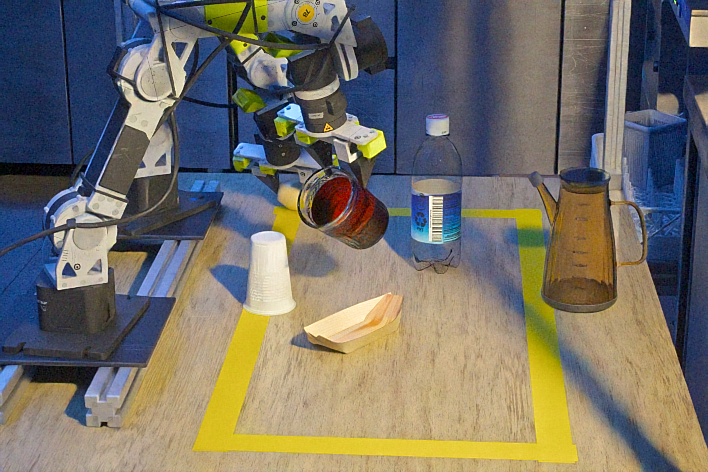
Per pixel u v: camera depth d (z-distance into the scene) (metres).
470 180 2.609
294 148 2.368
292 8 1.845
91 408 1.747
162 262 2.134
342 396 1.827
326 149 2.020
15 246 1.819
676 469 1.656
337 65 1.926
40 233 1.819
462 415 1.779
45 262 1.900
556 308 2.071
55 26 4.523
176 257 2.152
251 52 2.276
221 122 4.566
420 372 1.889
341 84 4.488
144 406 1.805
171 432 1.742
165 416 1.780
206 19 1.815
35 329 1.878
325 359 1.927
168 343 1.975
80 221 1.825
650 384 1.855
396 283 2.167
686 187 2.728
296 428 1.750
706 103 2.524
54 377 1.881
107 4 4.484
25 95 4.604
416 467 1.662
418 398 1.821
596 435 1.731
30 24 4.529
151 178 2.255
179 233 2.227
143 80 1.801
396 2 4.450
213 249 2.299
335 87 1.921
